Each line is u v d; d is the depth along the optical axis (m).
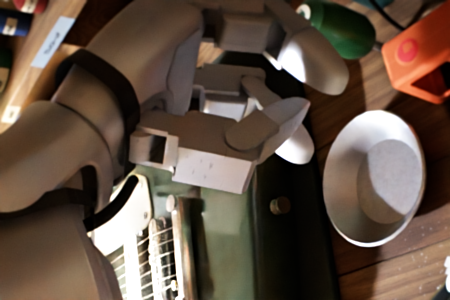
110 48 0.246
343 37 0.349
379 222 0.392
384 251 0.394
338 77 0.268
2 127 0.852
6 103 0.804
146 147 0.268
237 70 0.327
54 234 0.213
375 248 0.401
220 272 0.462
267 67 0.498
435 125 0.361
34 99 1.065
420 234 0.369
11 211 0.214
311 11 0.340
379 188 0.393
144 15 0.253
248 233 0.434
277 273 0.435
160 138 0.273
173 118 0.264
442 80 0.353
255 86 0.323
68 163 0.227
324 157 0.447
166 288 0.496
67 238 0.211
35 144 0.224
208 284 0.476
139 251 0.560
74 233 0.213
